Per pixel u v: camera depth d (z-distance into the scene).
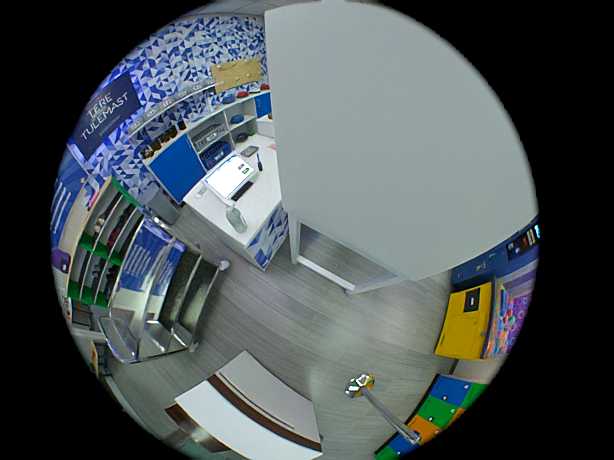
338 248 1.465
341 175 0.317
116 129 0.431
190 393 0.319
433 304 1.117
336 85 0.151
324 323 1.155
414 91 0.090
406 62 0.058
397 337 1.022
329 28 0.057
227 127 1.674
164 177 1.219
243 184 0.776
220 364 0.935
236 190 0.749
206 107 1.356
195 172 1.624
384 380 0.809
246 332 1.111
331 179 0.344
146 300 0.469
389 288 1.263
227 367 0.609
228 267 1.365
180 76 0.678
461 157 0.107
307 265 1.170
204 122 1.499
